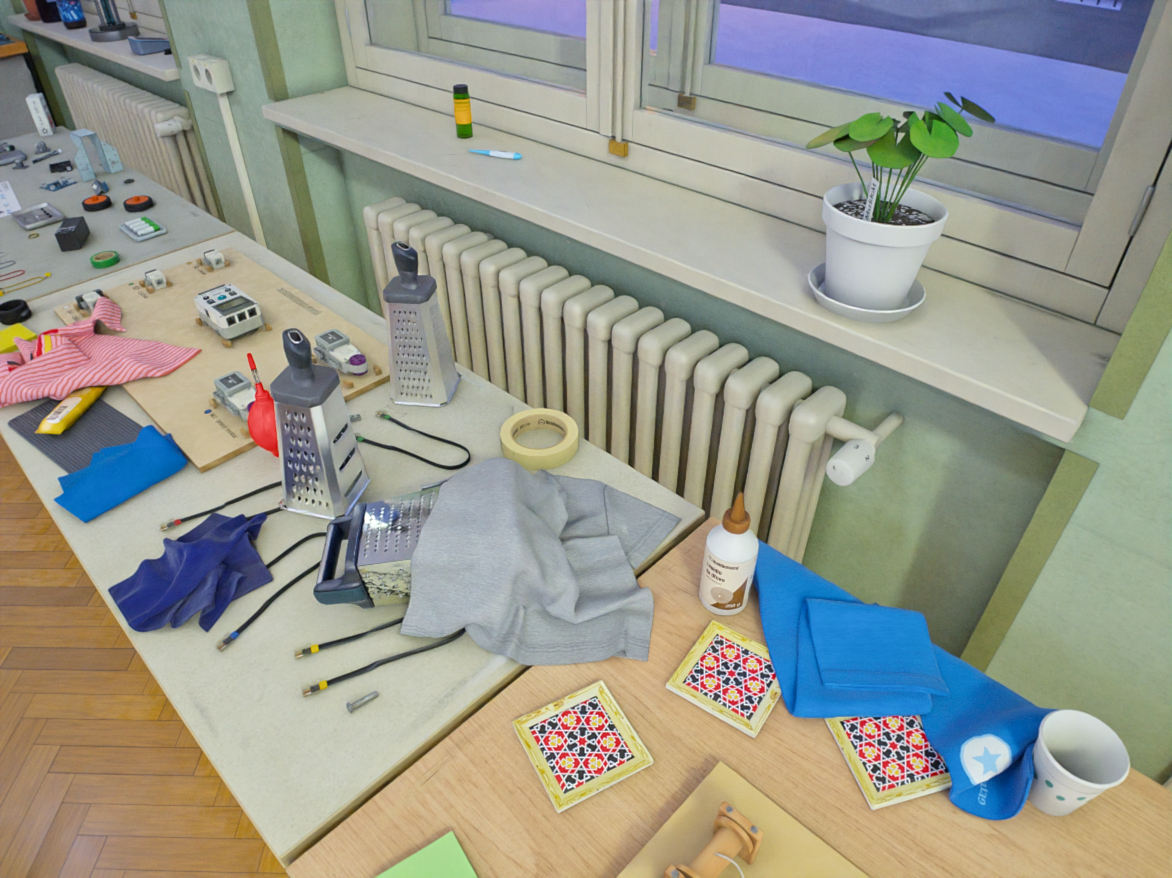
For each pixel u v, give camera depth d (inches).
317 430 34.51
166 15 78.18
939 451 44.05
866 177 41.96
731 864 24.09
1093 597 35.31
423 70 64.87
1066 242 36.22
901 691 28.93
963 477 43.69
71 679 62.39
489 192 51.09
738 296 40.33
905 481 46.73
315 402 33.70
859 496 49.87
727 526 30.37
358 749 27.98
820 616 31.81
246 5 65.50
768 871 23.90
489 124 62.15
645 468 56.09
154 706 60.57
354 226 81.57
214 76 72.75
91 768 56.21
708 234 45.21
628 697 29.77
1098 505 33.17
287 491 37.03
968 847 25.02
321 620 32.67
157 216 68.51
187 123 93.97
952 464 43.82
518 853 25.06
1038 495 40.84
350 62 72.03
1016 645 39.72
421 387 44.32
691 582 34.38
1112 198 33.93
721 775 26.49
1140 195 33.06
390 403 45.22
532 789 26.83
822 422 43.50
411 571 31.36
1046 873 24.25
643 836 25.51
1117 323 36.21
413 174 56.47
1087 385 32.86
